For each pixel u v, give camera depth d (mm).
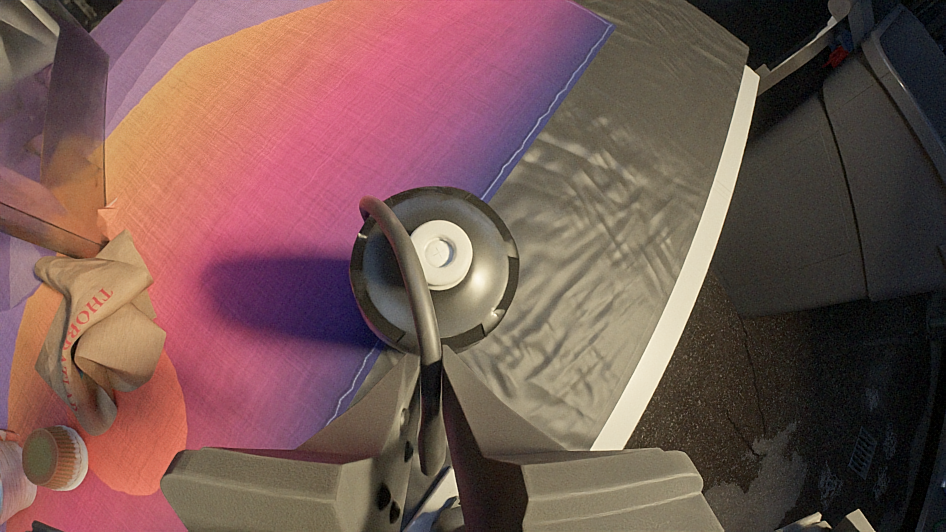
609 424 326
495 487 61
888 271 581
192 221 328
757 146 808
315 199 343
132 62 364
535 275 347
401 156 360
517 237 353
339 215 342
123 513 254
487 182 361
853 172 573
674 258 364
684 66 429
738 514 1024
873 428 1137
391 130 365
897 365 1223
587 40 417
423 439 123
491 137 372
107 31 369
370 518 60
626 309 347
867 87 457
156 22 382
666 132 398
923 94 573
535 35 410
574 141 381
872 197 554
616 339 340
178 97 357
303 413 302
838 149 589
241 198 337
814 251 776
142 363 279
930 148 390
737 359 1149
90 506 249
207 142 347
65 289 246
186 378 296
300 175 347
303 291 325
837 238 692
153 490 266
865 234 607
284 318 318
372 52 386
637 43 428
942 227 428
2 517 189
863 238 616
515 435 75
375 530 63
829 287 775
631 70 415
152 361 289
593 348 337
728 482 1049
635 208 371
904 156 450
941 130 569
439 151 364
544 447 71
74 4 493
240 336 310
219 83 364
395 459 80
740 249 1036
